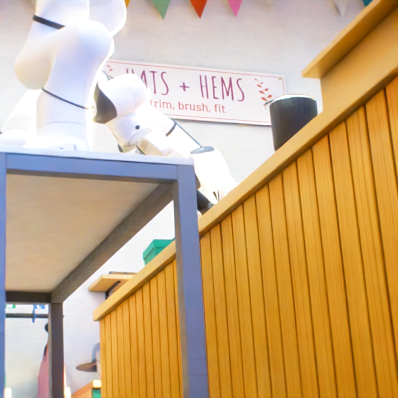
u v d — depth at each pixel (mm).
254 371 2109
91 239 2517
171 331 2622
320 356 1836
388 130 1662
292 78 5827
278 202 2049
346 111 1777
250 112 5642
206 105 5571
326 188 1854
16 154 1953
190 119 5514
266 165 2075
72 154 1982
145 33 5631
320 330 1843
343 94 1779
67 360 4885
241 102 5646
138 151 2728
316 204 1891
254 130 5634
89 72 2241
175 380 2570
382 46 1759
